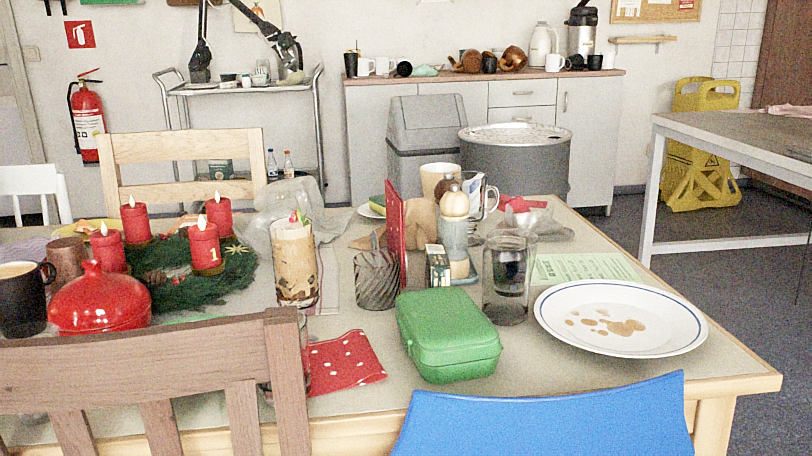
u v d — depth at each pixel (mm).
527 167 2369
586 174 3647
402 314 914
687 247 2721
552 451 738
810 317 2507
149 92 3611
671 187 3947
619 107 3535
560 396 700
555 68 3448
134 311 881
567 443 734
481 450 734
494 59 3426
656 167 2576
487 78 3373
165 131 1548
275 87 3204
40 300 974
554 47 3832
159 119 3669
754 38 3973
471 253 1279
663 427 765
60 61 3493
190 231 1020
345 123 3821
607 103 3517
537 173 2384
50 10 3363
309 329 987
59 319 846
